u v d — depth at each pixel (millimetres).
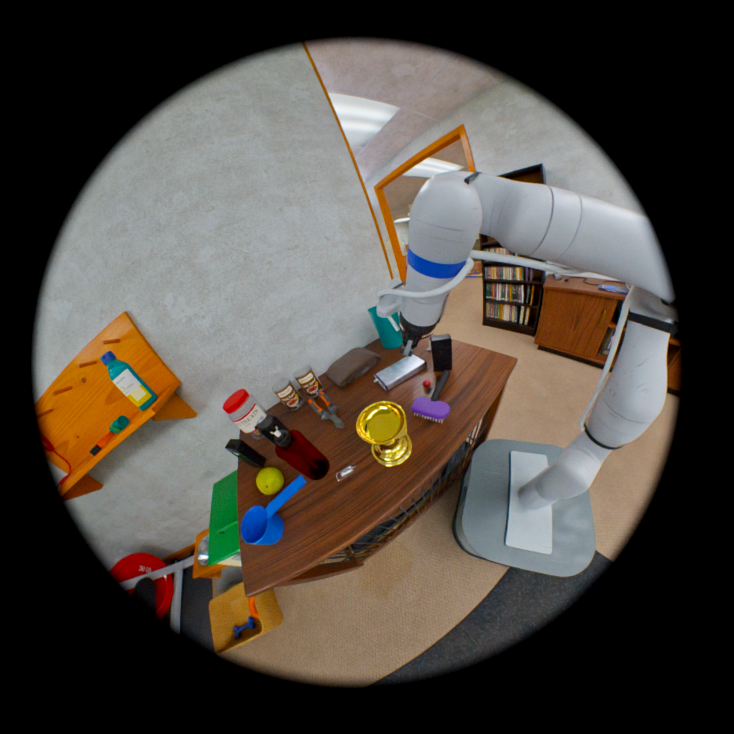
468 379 442
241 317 529
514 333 1437
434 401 397
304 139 374
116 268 249
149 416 292
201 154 253
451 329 1932
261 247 481
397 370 550
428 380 470
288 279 569
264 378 644
